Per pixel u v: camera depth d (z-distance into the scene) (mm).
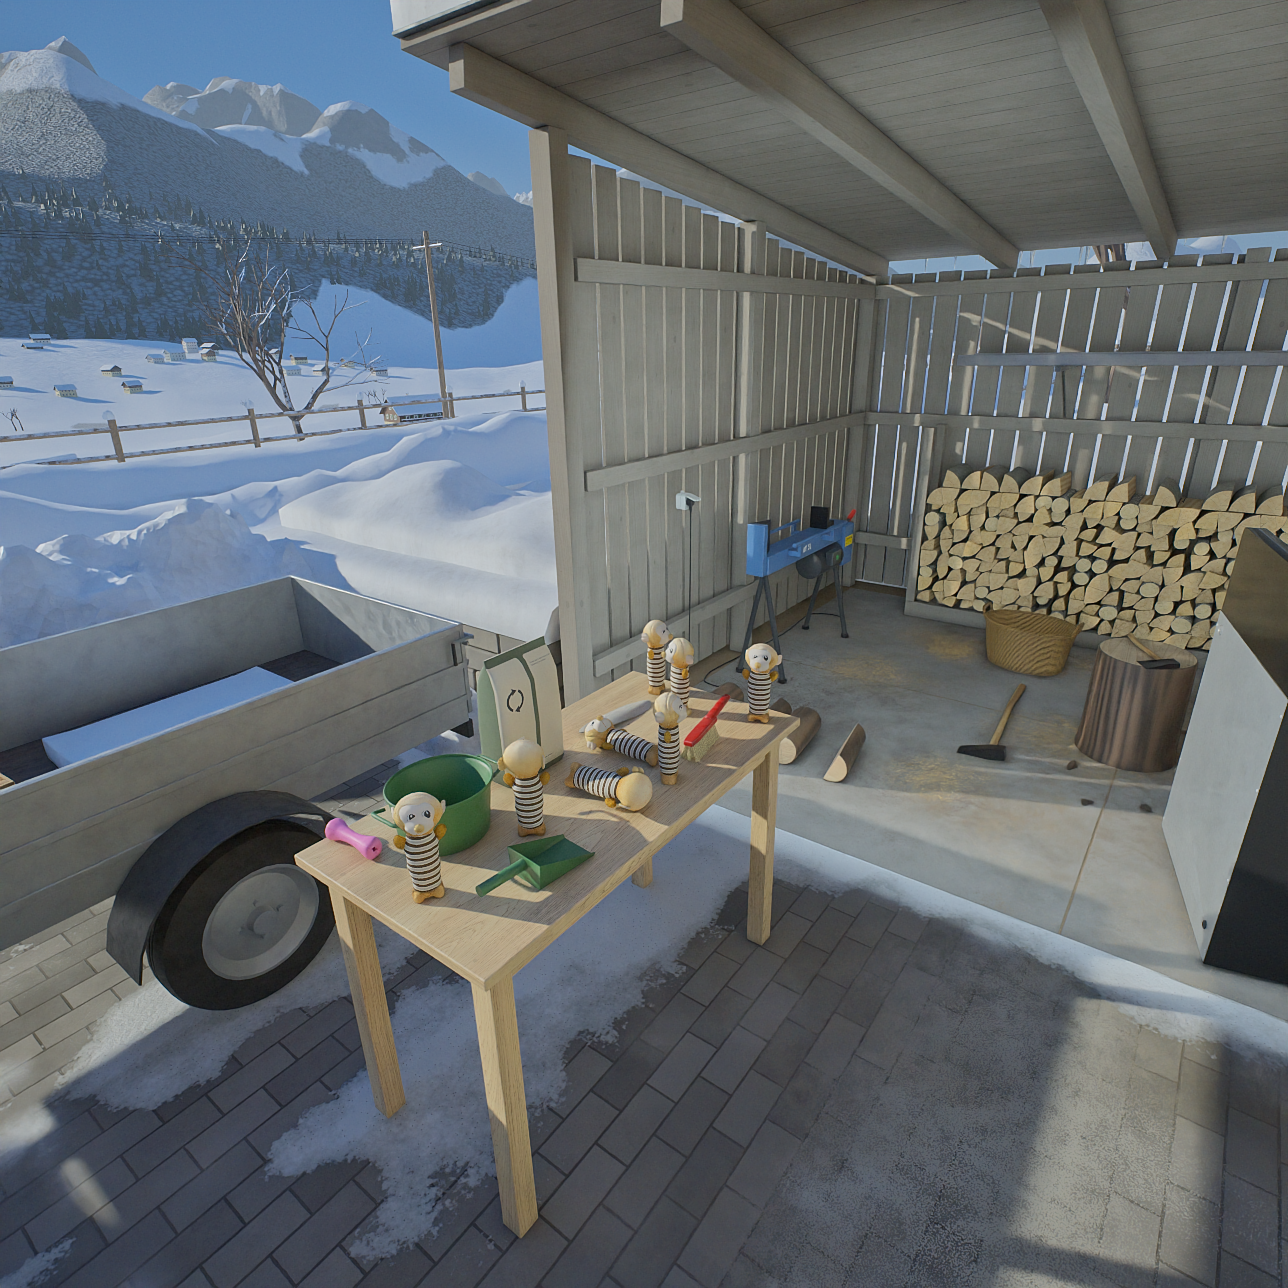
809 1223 1675
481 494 4928
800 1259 1610
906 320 5143
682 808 1784
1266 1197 1703
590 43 2345
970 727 3751
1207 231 4140
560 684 3672
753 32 2177
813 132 2646
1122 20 2080
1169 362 3946
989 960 2360
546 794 1853
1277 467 4232
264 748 2276
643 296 3433
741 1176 1772
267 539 4992
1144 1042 2077
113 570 4222
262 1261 1630
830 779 3317
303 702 2355
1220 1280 1557
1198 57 2262
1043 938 2440
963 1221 1670
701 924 2533
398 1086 1926
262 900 2211
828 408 5171
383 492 4944
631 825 1727
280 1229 1688
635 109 2837
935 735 3685
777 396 4570
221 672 3265
